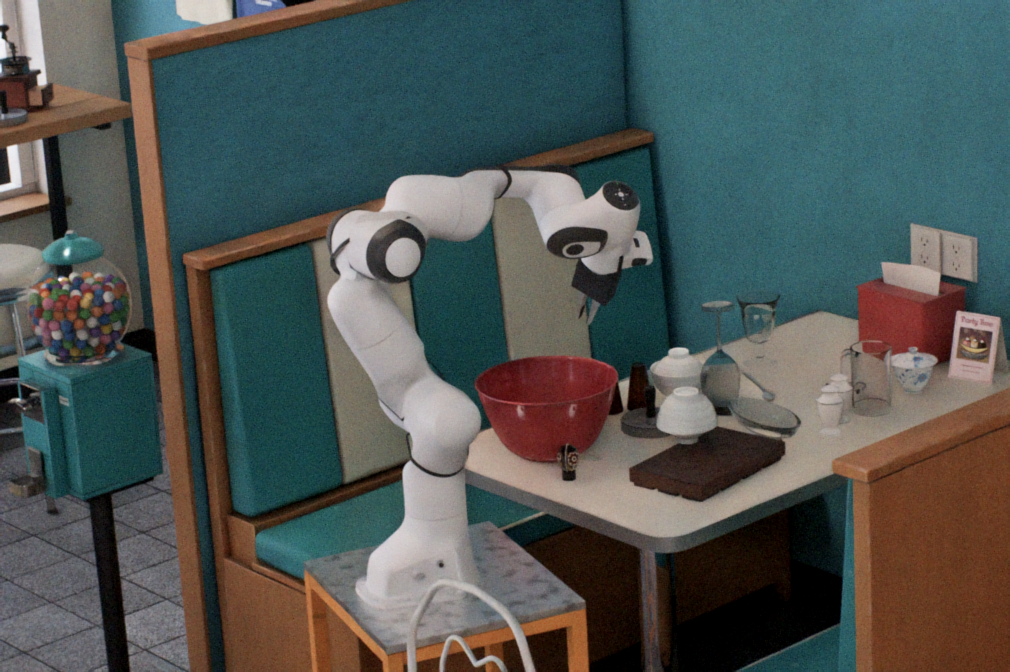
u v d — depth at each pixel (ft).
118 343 18.547
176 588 22.410
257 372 19.176
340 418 19.707
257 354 19.158
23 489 18.399
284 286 19.241
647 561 17.986
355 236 15.444
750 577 21.147
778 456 17.558
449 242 20.167
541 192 16.246
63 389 18.273
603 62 21.289
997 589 15.381
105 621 19.163
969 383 18.767
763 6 20.180
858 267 20.112
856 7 19.488
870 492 14.465
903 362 18.538
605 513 16.932
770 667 16.682
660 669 18.216
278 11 19.362
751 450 17.473
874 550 14.586
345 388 19.697
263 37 19.100
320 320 19.493
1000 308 19.171
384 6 19.728
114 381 18.417
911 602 14.888
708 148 21.001
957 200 19.222
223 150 19.071
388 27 19.814
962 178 19.137
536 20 20.742
